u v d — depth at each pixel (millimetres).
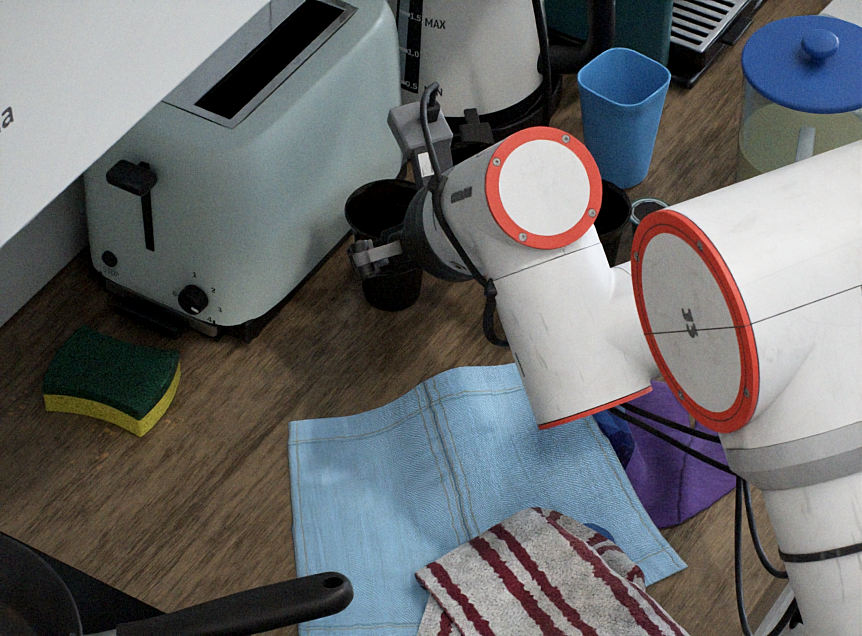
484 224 1649
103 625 1747
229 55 1904
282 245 1916
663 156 2112
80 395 1881
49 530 1815
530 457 1851
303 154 1891
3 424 1889
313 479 1847
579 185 1647
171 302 1938
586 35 2186
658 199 2029
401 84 2091
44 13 1004
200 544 1806
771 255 1234
